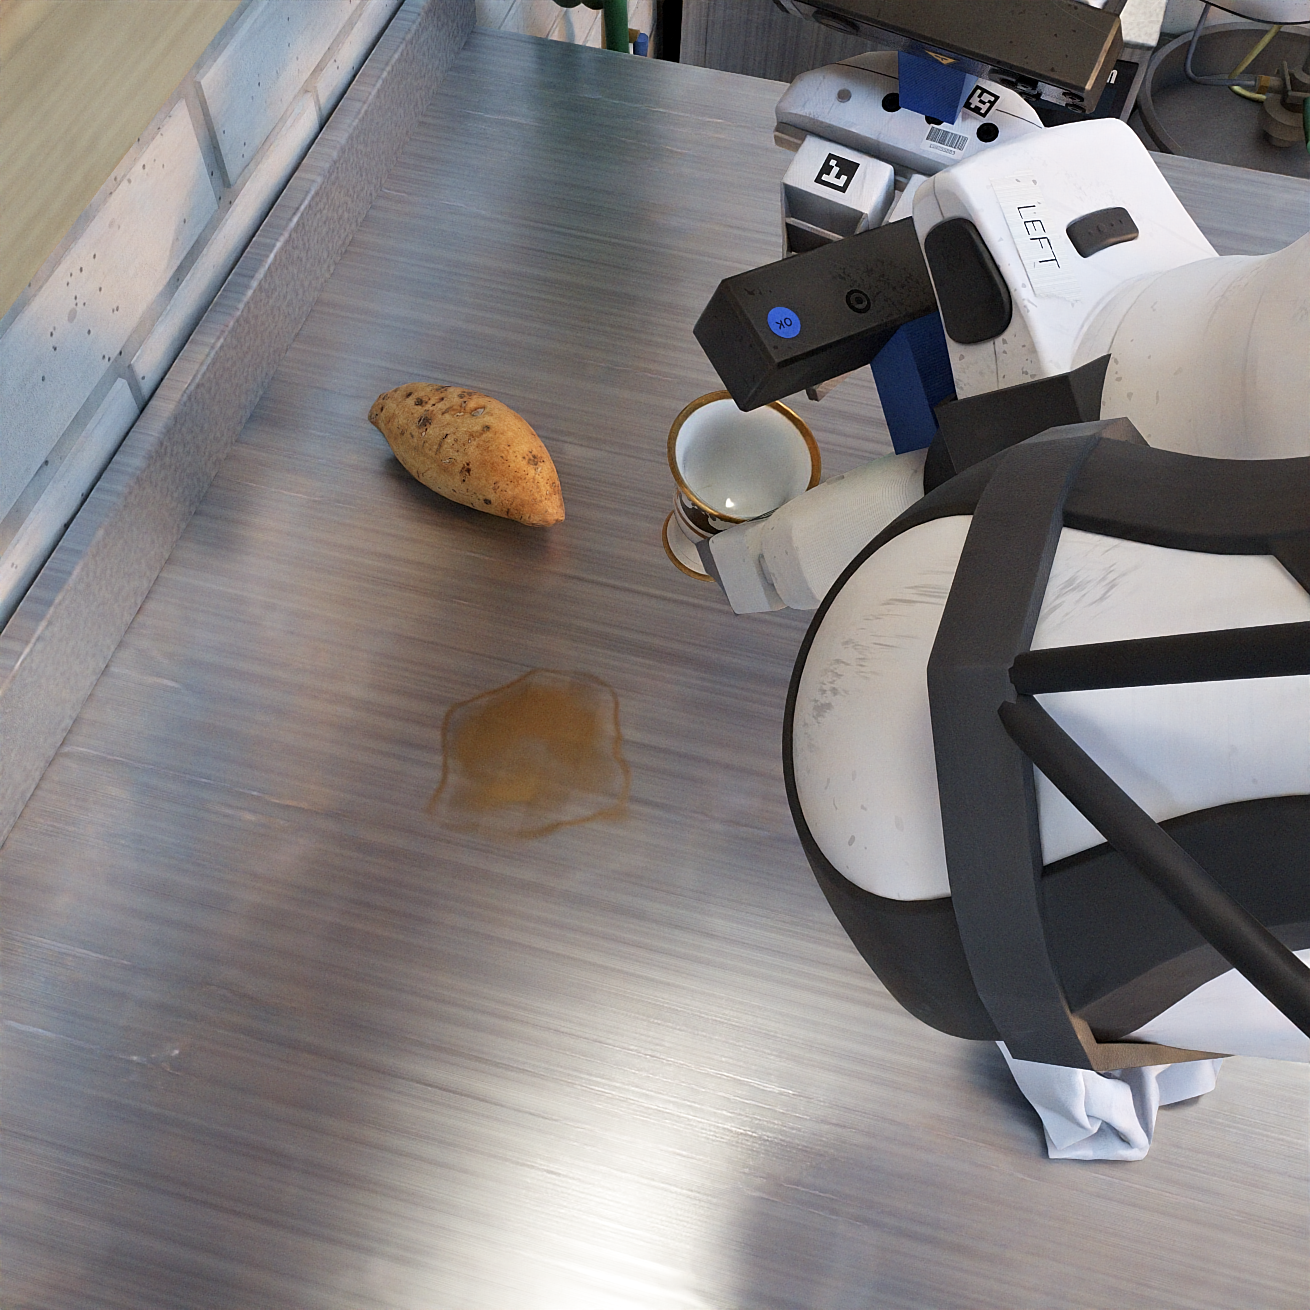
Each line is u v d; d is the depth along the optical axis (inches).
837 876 8.63
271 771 23.43
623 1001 21.43
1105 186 13.33
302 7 27.89
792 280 14.75
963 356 13.43
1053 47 17.70
